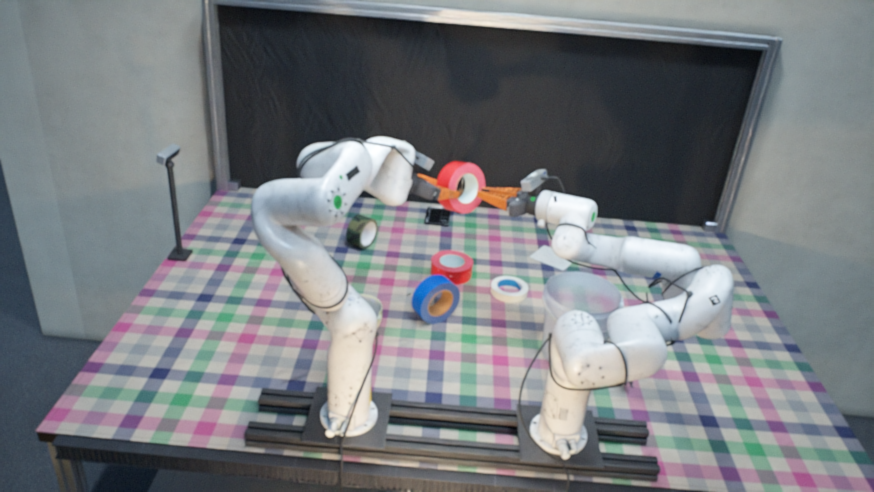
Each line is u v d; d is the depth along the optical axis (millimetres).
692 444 1655
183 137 2671
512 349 1926
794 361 1967
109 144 2706
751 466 1605
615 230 2592
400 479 1522
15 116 2676
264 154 2615
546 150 2553
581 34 2352
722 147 2519
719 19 2337
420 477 1516
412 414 1629
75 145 2718
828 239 2692
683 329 1407
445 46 2395
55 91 2617
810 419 1759
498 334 1982
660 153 2540
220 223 2428
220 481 2243
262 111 2535
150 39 2499
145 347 1823
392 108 2507
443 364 1850
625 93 2439
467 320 2030
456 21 2309
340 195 1251
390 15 2310
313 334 1922
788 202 2631
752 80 2399
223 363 1790
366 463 1541
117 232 2894
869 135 2488
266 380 1746
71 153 2735
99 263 2973
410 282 2186
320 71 2456
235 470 1529
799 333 2904
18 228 2917
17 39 2531
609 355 1344
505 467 1543
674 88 2424
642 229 2615
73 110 2648
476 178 1872
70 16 2478
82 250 2948
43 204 2854
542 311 2097
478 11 2315
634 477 1540
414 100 2489
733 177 2523
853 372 2980
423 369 1826
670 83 2418
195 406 1649
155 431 1571
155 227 2870
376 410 1601
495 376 1822
